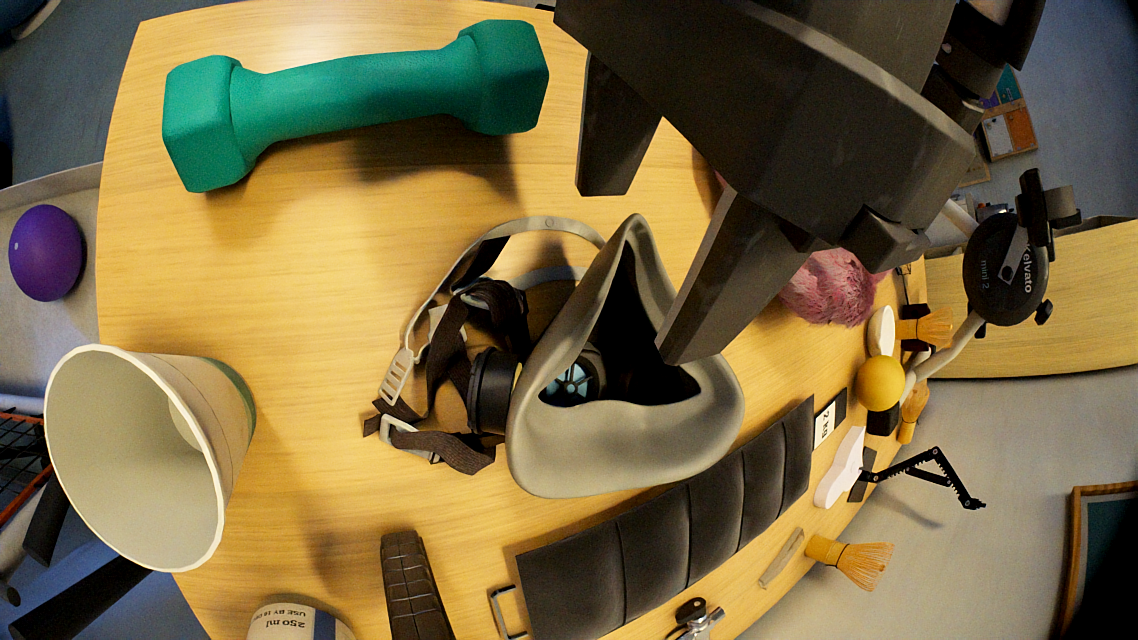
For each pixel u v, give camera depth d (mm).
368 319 169
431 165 189
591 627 157
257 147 132
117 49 591
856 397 348
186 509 83
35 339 298
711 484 211
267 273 153
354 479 154
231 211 148
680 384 170
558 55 229
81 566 180
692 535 203
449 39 202
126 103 124
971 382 509
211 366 115
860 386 322
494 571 170
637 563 181
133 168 126
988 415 357
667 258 239
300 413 150
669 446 150
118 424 81
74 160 533
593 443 143
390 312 173
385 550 130
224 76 108
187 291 135
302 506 141
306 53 169
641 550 182
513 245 200
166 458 100
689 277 79
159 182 133
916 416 399
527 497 184
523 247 202
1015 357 382
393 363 168
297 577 130
